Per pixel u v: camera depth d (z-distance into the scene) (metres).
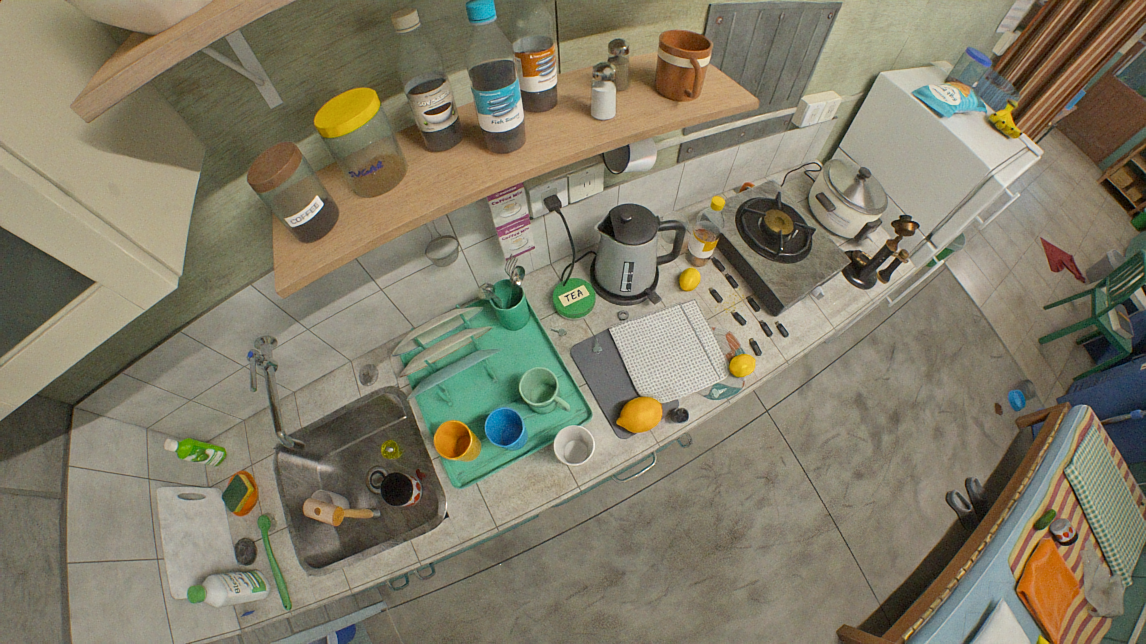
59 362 0.221
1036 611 0.789
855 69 0.894
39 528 0.333
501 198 0.696
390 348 0.960
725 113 0.555
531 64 0.455
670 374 0.910
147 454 0.628
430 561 0.751
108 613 0.376
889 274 0.939
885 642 0.983
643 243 0.821
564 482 0.826
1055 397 1.615
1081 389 1.476
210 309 0.561
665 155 0.906
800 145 1.125
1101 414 1.331
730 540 1.456
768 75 0.786
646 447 0.855
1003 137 0.812
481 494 0.815
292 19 0.318
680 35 0.504
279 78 0.366
